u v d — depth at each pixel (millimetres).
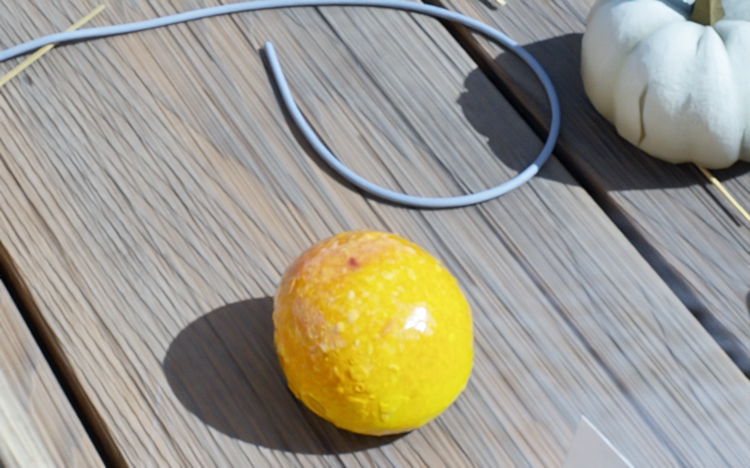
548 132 812
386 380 676
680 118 764
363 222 773
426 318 682
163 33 849
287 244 765
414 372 679
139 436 700
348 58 839
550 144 798
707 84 758
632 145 804
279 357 695
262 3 859
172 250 762
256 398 713
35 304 744
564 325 737
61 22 854
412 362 678
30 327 758
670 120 765
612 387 717
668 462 694
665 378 720
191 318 739
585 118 814
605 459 615
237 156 798
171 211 777
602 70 783
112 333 733
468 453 696
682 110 763
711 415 709
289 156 798
